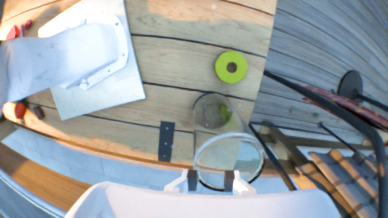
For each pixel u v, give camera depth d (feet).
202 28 1.121
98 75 1.155
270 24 1.108
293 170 2.080
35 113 1.236
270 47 2.986
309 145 3.007
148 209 0.312
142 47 1.155
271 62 3.108
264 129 3.444
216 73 1.205
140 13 1.048
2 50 0.323
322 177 1.351
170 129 1.421
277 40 2.926
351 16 2.530
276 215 0.281
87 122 1.374
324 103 1.082
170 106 1.348
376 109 3.675
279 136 2.926
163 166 1.821
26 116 1.308
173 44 1.160
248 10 1.066
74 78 0.909
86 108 1.288
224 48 1.192
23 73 0.453
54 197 0.939
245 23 1.109
